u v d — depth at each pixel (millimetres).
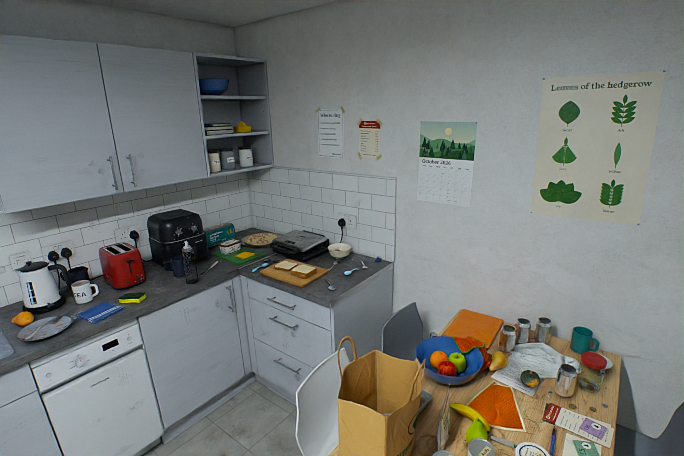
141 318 1800
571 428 1234
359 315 2038
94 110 1725
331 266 2211
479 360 1499
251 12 2225
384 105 2038
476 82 1719
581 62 1455
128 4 1951
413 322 2002
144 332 1823
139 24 2098
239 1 1997
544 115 1584
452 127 1841
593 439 1186
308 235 2431
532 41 1539
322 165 2418
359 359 1129
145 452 2018
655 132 1370
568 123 1537
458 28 1704
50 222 1910
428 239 2087
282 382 2275
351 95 2149
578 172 1561
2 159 1482
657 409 1595
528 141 1651
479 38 1661
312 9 2157
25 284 1687
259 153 2729
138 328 1795
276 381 2313
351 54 2079
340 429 987
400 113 1993
